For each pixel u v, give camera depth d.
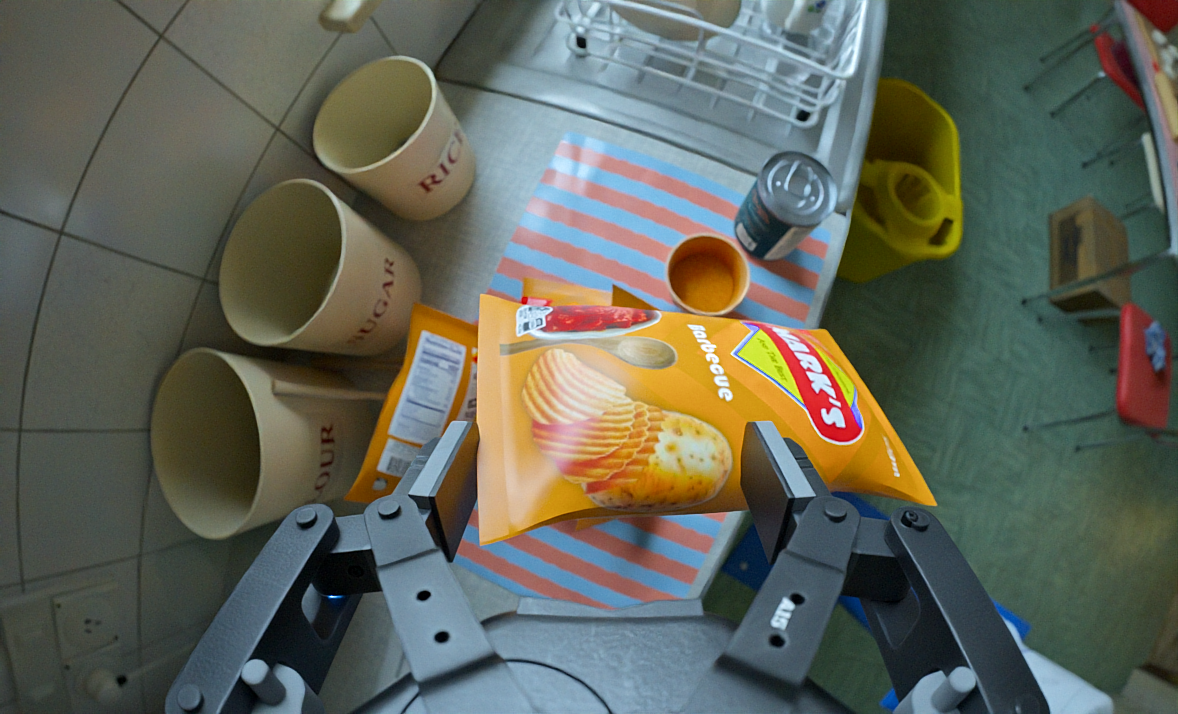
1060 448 1.124
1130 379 0.710
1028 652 0.344
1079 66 1.264
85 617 0.201
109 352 0.236
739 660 0.051
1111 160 1.181
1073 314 1.006
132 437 0.275
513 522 0.114
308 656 0.066
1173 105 0.451
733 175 0.435
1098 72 1.245
